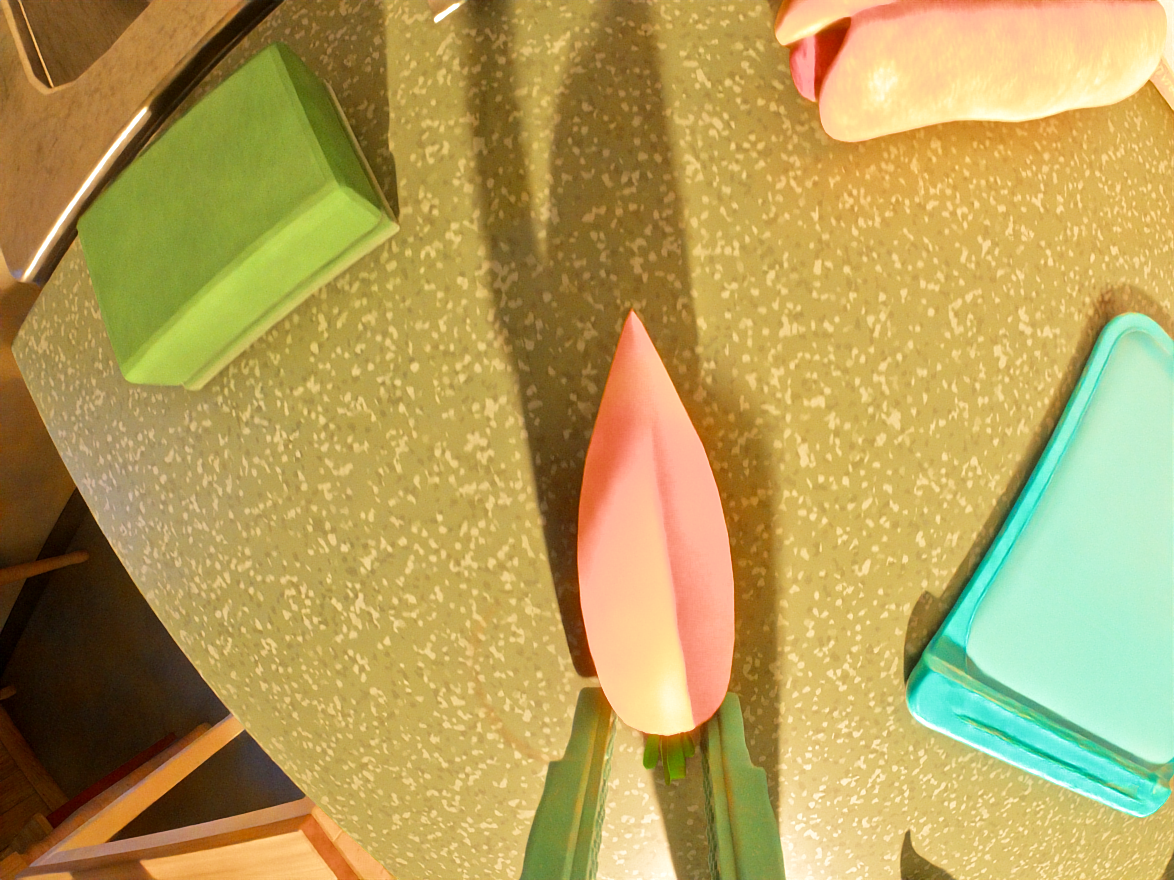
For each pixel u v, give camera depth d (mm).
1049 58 113
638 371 123
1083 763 168
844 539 164
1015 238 161
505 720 163
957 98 122
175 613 154
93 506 150
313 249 130
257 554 155
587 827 101
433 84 149
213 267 116
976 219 160
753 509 162
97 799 669
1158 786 172
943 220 160
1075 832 180
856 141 157
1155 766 175
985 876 178
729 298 158
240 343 145
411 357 154
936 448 164
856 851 173
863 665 167
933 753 172
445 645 160
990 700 163
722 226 157
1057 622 165
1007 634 164
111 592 1011
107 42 214
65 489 876
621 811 167
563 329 156
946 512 166
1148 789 172
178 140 112
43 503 831
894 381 162
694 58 152
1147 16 109
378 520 157
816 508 163
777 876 89
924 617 168
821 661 167
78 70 172
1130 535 165
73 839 274
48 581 993
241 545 154
